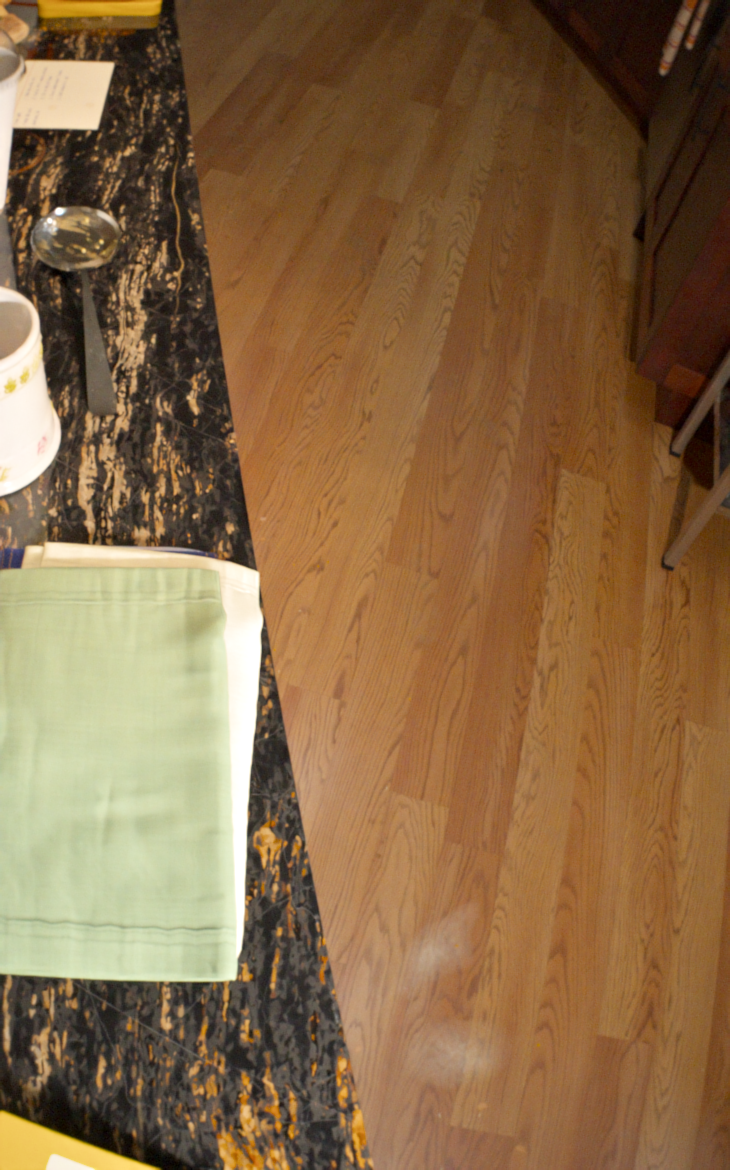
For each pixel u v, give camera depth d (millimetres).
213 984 454
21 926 437
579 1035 1355
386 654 1676
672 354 2002
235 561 600
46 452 605
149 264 743
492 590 1800
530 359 2201
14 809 470
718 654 1826
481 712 1649
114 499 608
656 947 1460
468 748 1605
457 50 3174
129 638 540
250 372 1993
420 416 2018
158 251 755
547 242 2509
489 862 1496
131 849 472
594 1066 1329
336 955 1364
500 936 1428
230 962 448
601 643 1783
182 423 654
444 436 1999
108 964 439
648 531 1970
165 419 654
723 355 1972
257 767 527
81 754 495
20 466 586
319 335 2099
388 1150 1207
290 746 1543
